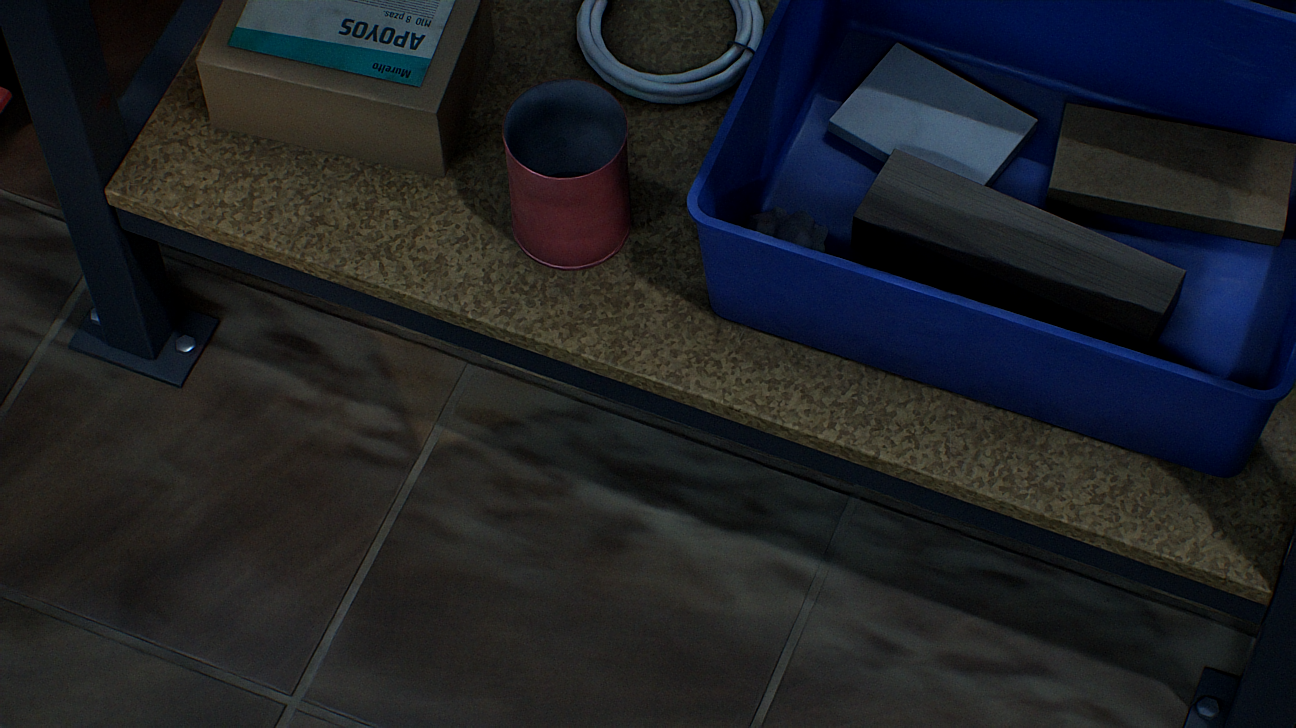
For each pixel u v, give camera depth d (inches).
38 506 76.95
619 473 77.54
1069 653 74.70
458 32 71.23
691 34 74.71
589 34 73.93
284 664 74.47
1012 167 72.31
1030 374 66.49
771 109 70.39
